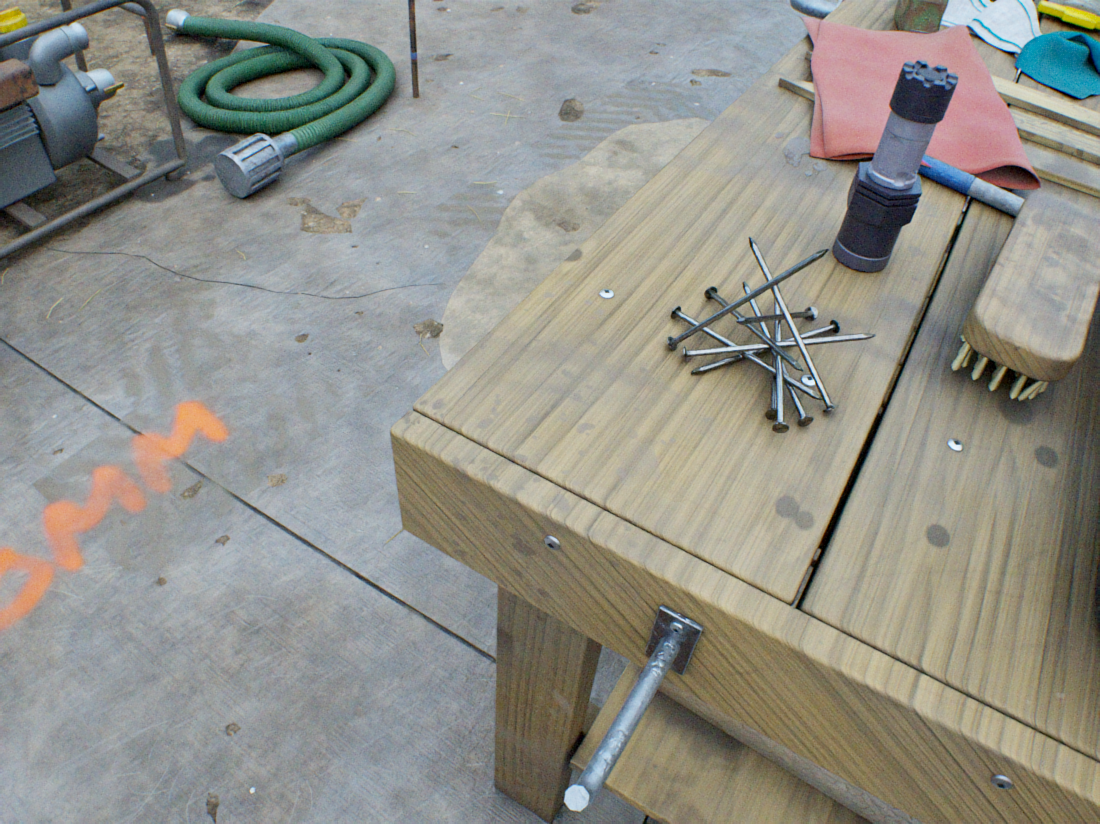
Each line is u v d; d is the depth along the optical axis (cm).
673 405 42.7
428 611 121.6
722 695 39.3
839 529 37.9
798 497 39.0
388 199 197.4
